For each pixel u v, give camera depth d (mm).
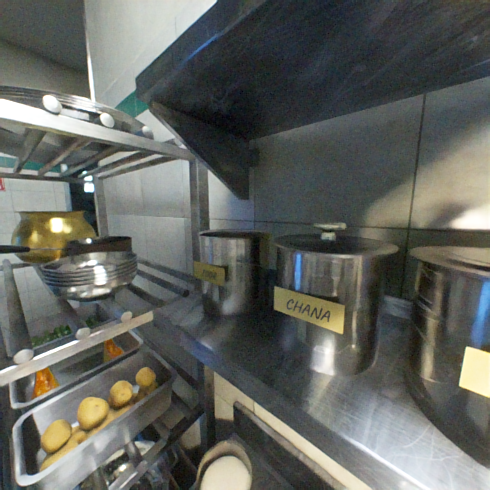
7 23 1604
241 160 458
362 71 232
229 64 221
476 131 258
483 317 127
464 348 137
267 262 336
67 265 505
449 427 147
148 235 869
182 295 520
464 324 136
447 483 127
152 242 853
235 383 226
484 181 259
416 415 168
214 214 589
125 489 452
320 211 395
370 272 190
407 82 253
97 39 977
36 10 1499
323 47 197
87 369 741
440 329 151
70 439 470
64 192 2160
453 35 184
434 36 185
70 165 5602
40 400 532
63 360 745
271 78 245
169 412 945
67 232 770
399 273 327
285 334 233
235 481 459
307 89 268
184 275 644
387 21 170
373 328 204
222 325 298
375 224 339
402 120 302
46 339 835
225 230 412
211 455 497
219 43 193
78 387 555
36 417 492
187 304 362
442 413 151
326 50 201
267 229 478
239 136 443
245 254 300
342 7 158
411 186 305
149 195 822
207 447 645
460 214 276
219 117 350
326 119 359
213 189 579
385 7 158
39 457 480
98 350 829
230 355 237
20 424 460
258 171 475
